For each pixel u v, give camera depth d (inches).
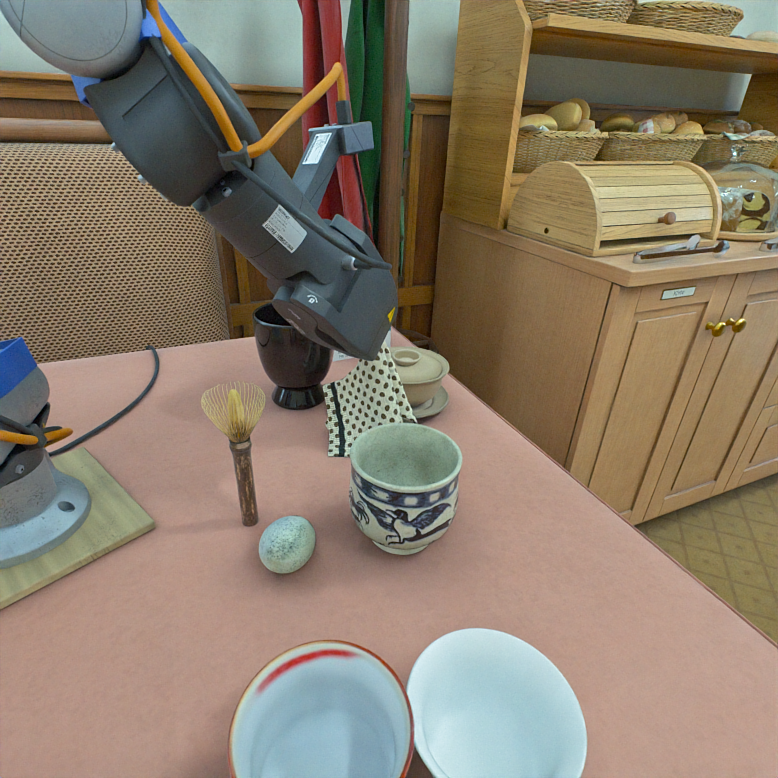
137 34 10.12
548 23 38.32
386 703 9.77
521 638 13.45
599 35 41.67
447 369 23.05
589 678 12.50
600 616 14.13
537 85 55.31
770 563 54.51
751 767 10.84
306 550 14.67
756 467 59.51
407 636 13.42
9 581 14.20
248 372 27.16
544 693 10.32
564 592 14.84
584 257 38.33
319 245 14.77
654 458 48.95
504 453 21.07
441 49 49.58
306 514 17.49
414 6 46.89
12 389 14.27
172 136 11.00
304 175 16.54
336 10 32.10
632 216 38.72
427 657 10.50
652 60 53.82
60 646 12.89
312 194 16.42
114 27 9.86
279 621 13.72
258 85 43.47
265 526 16.92
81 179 37.53
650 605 14.49
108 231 39.07
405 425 16.76
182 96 10.55
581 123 48.74
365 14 38.92
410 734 8.76
